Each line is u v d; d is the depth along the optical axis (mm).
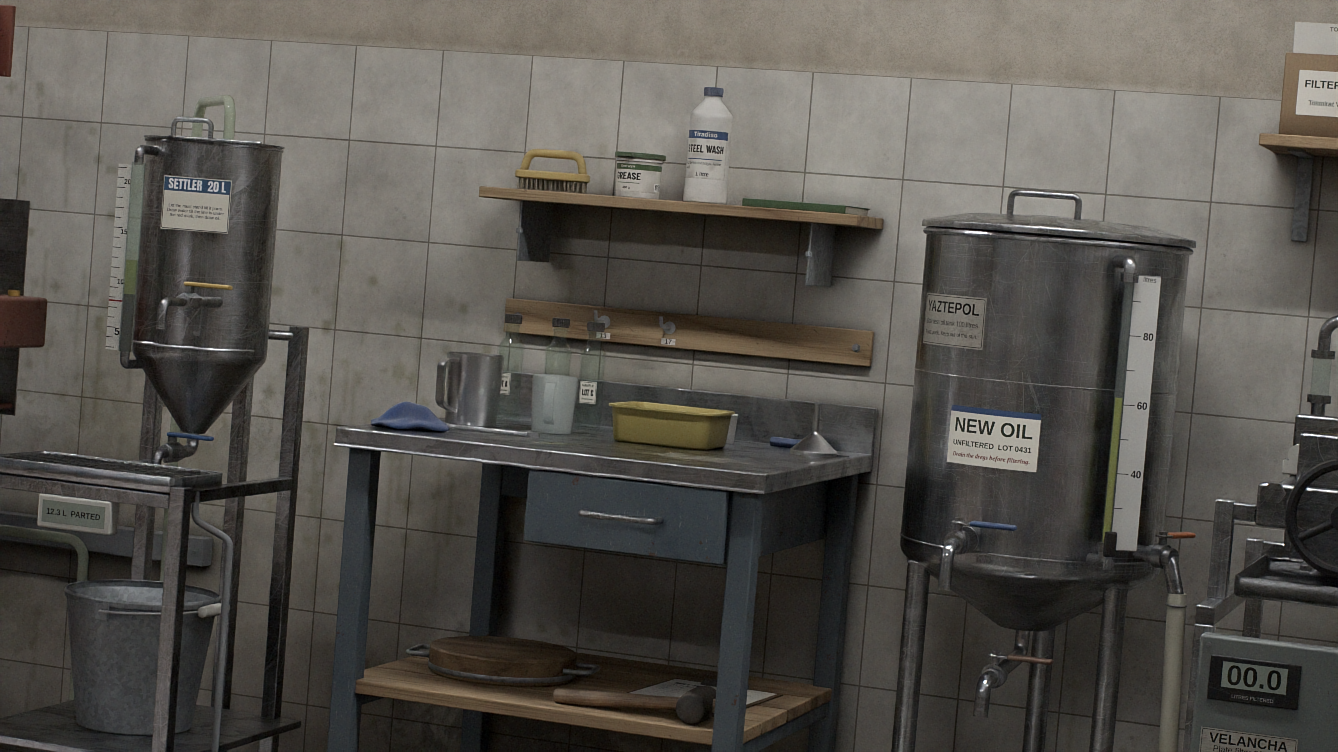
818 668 5258
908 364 5263
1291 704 4155
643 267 5439
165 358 5071
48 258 5895
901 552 5275
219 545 5770
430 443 4815
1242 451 5053
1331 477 4509
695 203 5189
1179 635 4619
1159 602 5111
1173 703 4623
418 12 5592
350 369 5659
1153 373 4671
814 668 5262
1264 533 5043
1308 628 5020
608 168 5459
